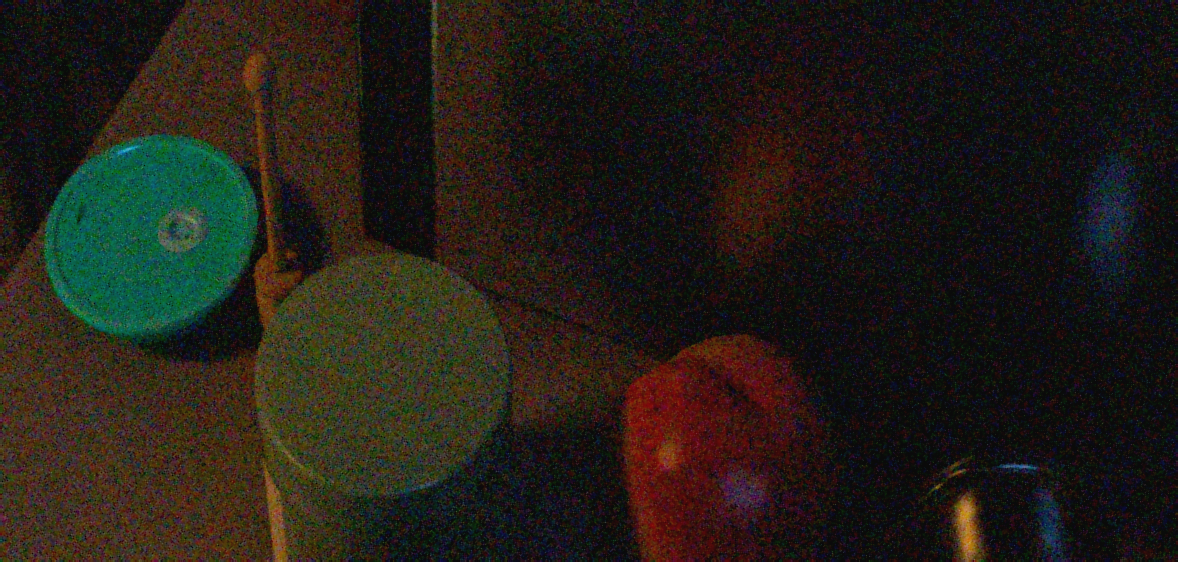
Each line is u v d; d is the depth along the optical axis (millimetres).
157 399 686
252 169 761
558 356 710
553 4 616
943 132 586
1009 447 652
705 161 630
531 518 664
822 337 656
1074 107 561
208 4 821
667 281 669
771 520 593
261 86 631
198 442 676
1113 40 541
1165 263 580
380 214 707
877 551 663
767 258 645
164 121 775
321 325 596
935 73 574
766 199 630
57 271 692
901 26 569
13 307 709
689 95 616
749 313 663
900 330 641
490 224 686
